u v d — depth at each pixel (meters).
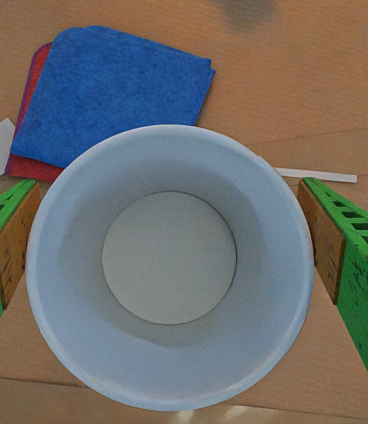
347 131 0.564
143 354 0.189
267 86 0.571
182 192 0.235
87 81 0.546
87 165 0.152
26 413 0.504
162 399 0.152
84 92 0.544
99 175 0.168
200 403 0.151
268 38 0.580
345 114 0.569
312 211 0.155
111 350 0.178
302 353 0.525
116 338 0.192
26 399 0.506
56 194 0.150
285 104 0.568
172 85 0.548
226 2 0.586
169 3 0.583
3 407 0.504
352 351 0.527
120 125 0.539
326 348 0.527
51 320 0.154
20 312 0.521
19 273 0.146
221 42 0.577
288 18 0.585
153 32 0.576
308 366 0.523
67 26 0.574
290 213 0.154
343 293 0.131
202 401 0.151
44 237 0.154
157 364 0.181
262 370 0.151
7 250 0.136
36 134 0.533
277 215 0.165
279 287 0.172
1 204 0.149
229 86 0.569
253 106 0.566
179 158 0.177
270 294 0.179
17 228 0.145
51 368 0.513
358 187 0.556
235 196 0.194
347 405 0.518
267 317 0.173
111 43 0.554
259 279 0.196
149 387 0.160
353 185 0.556
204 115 0.563
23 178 0.542
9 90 0.559
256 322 0.180
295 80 0.573
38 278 0.152
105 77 0.547
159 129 0.151
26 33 0.570
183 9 0.582
